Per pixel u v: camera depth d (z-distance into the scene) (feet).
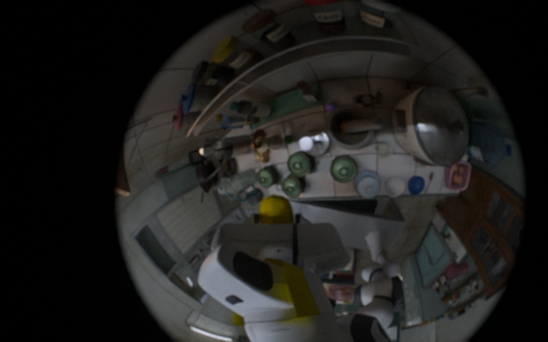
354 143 1.213
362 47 0.229
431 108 0.489
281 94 1.268
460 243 2.015
